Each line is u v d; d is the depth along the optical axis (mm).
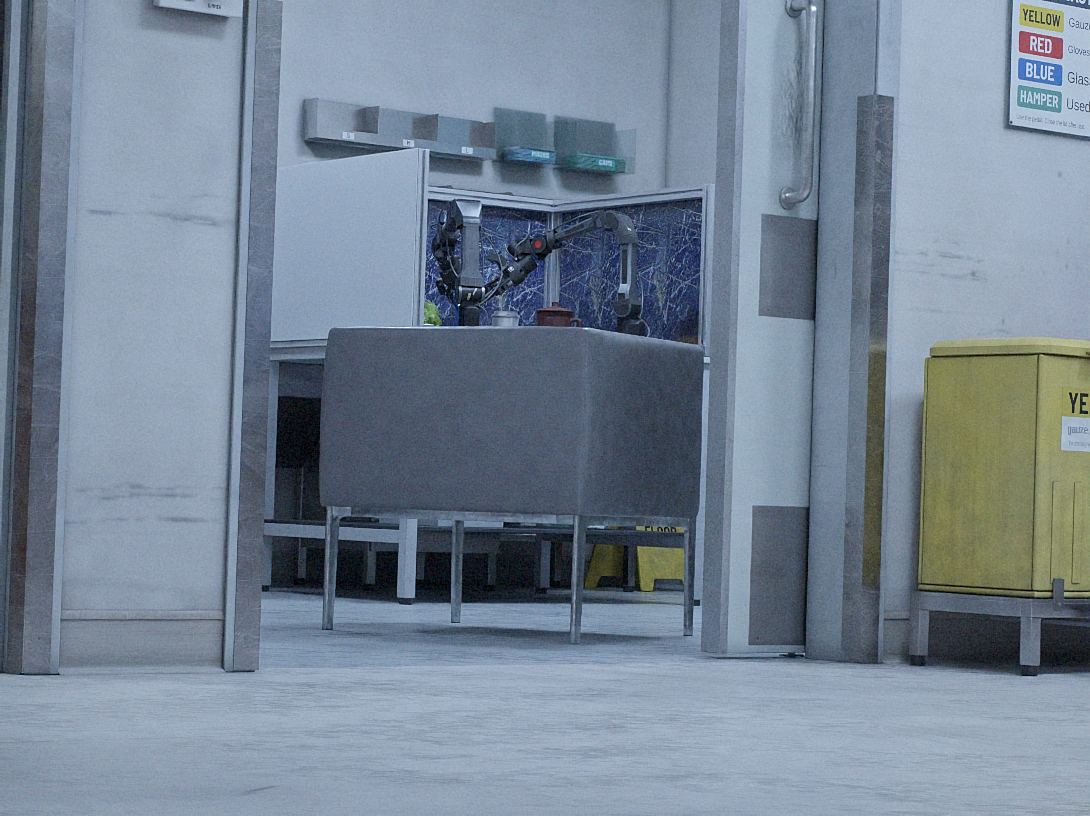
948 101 6187
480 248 9552
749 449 6053
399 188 8402
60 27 4852
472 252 8558
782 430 6111
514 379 6464
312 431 9335
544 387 6430
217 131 5057
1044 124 6360
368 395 6635
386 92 10048
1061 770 3674
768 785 3353
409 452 6579
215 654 5048
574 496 6391
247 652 5076
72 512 4878
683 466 6886
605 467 6478
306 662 5417
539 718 4245
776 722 4320
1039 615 5759
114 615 4921
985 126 6258
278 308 8932
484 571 9708
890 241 6061
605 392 6473
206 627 5037
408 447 6580
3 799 2943
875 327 6031
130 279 4949
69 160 4862
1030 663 5743
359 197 8578
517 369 6464
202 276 5038
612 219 8912
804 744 3941
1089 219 6464
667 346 6804
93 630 4899
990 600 5838
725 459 6010
